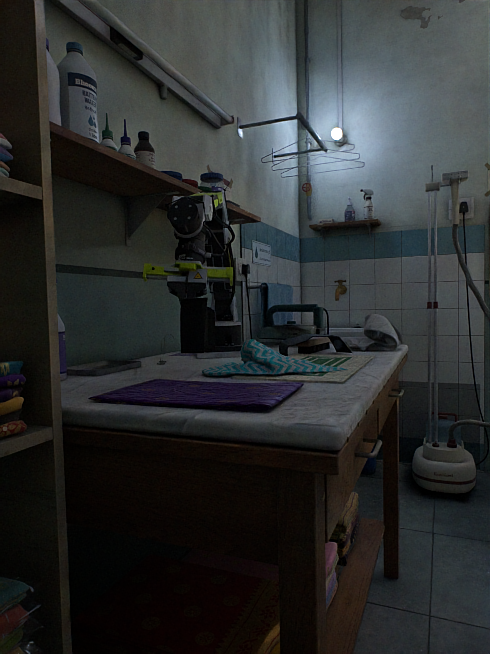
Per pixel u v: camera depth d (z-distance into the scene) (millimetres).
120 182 1177
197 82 1740
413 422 2766
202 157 1776
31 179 665
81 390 856
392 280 2766
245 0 2164
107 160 1000
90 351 1209
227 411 661
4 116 678
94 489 718
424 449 2393
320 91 2872
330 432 560
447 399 2687
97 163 1019
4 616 624
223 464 631
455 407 2674
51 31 1090
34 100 655
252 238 2222
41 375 679
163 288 1526
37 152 658
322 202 2906
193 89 1566
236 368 996
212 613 877
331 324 2919
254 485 615
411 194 2707
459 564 1728
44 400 679
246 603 903
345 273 2868
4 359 705
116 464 700
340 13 2791
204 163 1790
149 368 1143
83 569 1185
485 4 2512
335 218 2881
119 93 1319
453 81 2591
